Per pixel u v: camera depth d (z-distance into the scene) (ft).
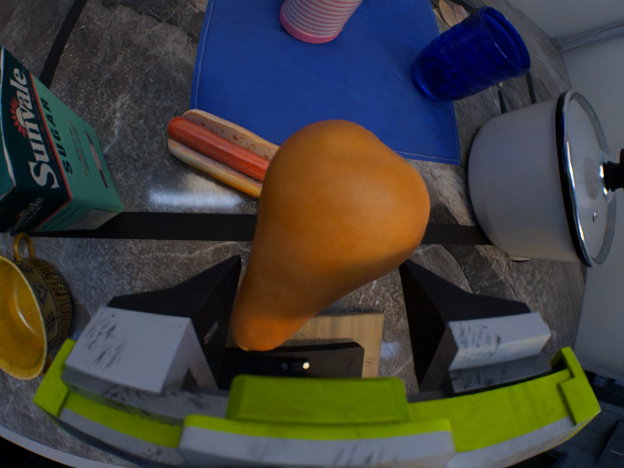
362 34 0.986
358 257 0.323
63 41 0.625
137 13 0.720
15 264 0.450
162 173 0.805
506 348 0.243
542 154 0.740
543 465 3.555
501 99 1.136
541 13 1.334
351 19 0.968
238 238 0.883
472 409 0.217
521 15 1.427
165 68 0.782
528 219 0.862
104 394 0.190
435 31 1.106
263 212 0.363
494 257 1.229
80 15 0.631
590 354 1.505
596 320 1.520
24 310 0.620
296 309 0.397
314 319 0.922
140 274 0.794
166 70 0.783
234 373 0.800
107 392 0.193
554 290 1.467
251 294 0.411
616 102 1.220
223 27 0.826
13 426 0.554
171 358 0.231
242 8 0.840
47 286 0.571
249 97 0.872
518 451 0.166
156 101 0.783
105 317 0.264
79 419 0.184
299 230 0.323
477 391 0.237
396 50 1.035
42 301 0.509
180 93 0.805
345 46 0.966
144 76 0.761
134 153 0.773
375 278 0.378
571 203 0.659
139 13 0.722
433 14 1.106
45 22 0.565
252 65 0.868
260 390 0.172
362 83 0.987
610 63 1.140
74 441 0.679
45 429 0.631
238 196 0.879
